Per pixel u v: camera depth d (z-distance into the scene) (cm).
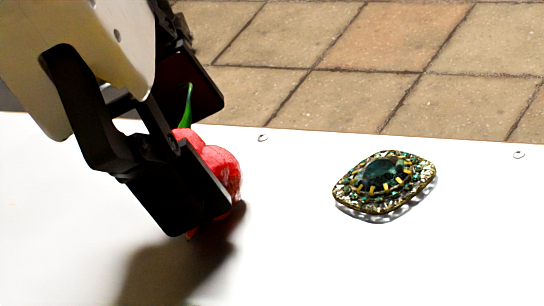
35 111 60.5
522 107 218.0
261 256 64.5
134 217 70.0
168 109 70.9
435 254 61.1
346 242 63.5
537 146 64.9
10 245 71.2
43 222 72.0
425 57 237.3
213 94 70.6
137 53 60.9
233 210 68.0
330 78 240.8
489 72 228.1
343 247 63.3
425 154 67.0
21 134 79.7
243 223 66.9
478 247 60.6
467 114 220.8
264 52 254.3
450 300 58.5
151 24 64.4
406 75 234.6
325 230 64.7
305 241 64.4
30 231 71.7
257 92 244.2
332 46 248.9
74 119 58.8
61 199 73.2
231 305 62.4
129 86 60.1
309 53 249.4
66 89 59.0
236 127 73.7
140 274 66.2
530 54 228.7
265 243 65.2
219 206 65.4
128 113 196.8
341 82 238.8
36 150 77.8
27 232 71.7
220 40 262.5
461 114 221.3
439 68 233.4
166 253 66.8
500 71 227.4
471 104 222.6
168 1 253.5
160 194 63.9
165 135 62.2
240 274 64.0
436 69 233.4
